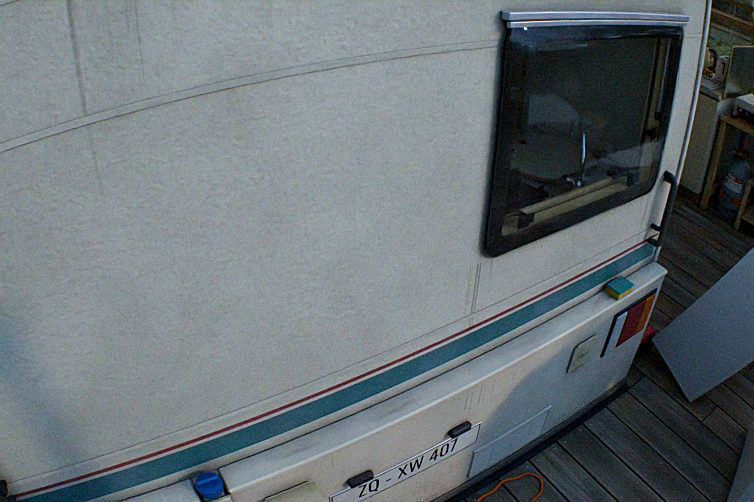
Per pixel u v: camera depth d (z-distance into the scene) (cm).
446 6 91.1
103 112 71.0
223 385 107.9
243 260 96.1
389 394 137.6
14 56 60.0
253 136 85.7
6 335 77.7
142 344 93.3
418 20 89.9
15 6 56.7
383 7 85.5
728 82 291.6
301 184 94.7
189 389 103.8
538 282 147.9
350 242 106.6
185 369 101.0
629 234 164.8
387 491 150.4
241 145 85.4
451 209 116.2
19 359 80.9
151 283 88.7
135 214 81.4
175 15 69.8
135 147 76.4
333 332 116.2
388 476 145.1
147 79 72.4
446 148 107.3
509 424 168.7
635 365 224.1
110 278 84.1
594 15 106.7
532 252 139.4
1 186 67.3
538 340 153.8
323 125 91.2
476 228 123.3
